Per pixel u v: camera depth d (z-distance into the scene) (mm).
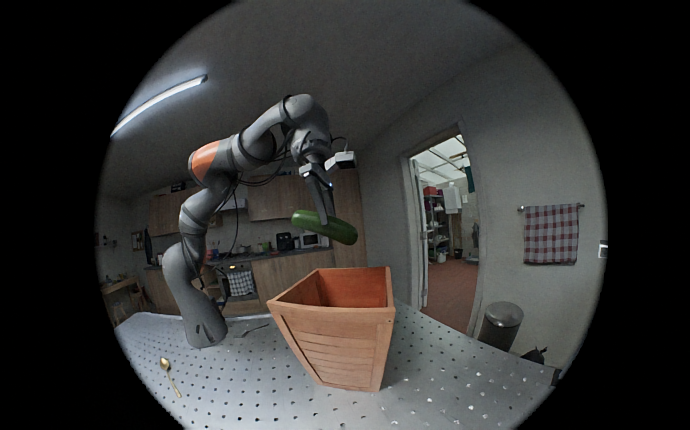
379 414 173
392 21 285
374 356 217
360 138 1936
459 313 1396
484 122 641
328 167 311
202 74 320
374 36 431
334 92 1012
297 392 242
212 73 371
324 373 263
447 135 1058
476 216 3072
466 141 826
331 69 736
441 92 852
